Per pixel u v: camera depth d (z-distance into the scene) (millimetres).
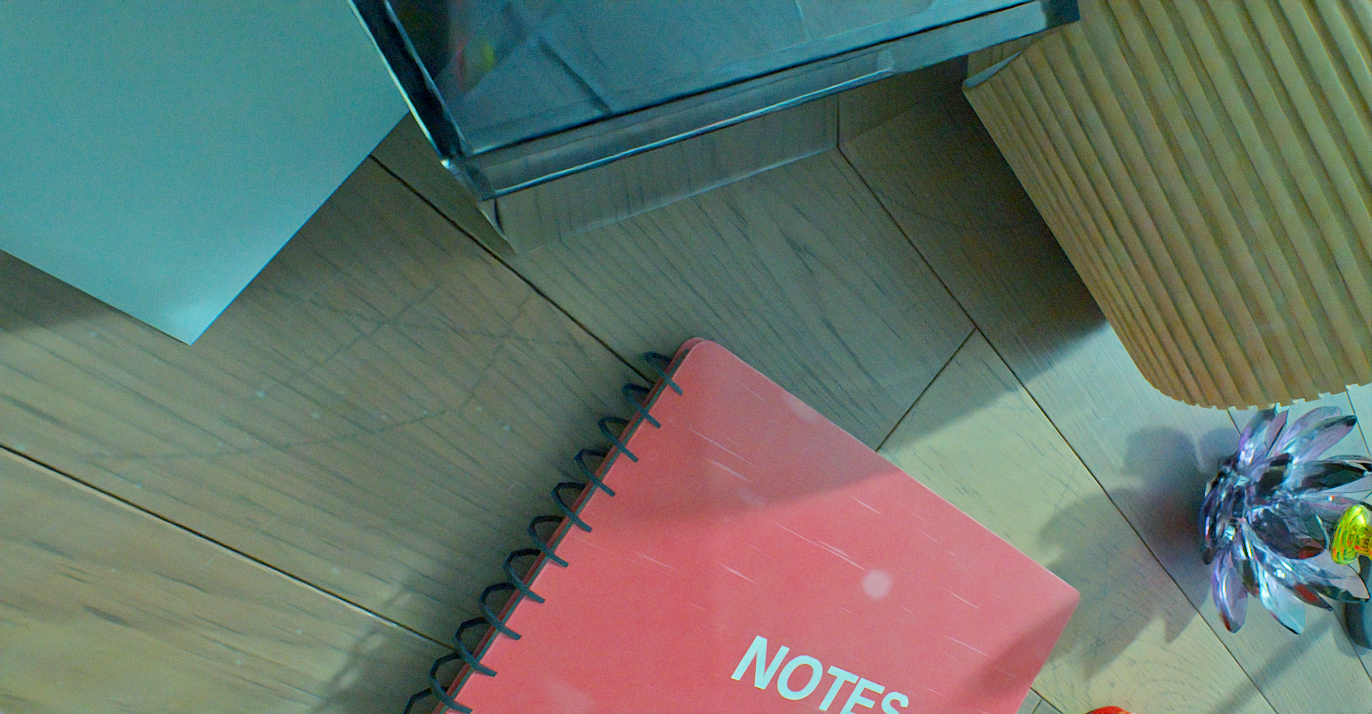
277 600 109
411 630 121
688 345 133
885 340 159
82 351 92
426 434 115
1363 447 303
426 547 119
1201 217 115
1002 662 188
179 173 93
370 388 109
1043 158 126
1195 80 101
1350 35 95
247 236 98
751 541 139
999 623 184
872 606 160
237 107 94
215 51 92
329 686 115
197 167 94
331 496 110
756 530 139
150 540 100
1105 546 220
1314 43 96
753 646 145
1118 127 110
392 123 104
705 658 139
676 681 137
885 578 160
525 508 126
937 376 169
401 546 117
